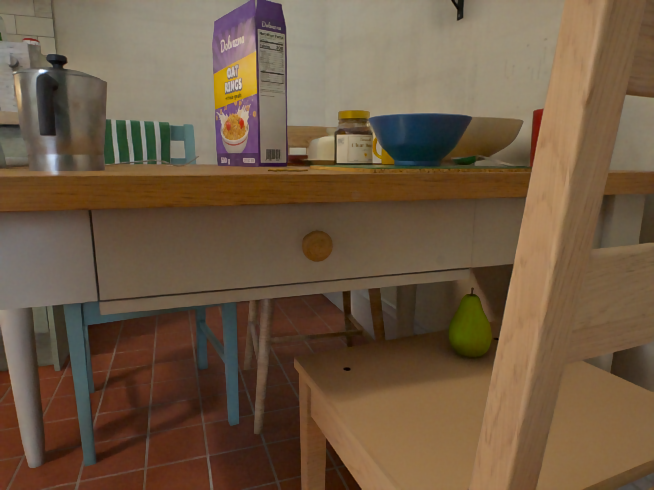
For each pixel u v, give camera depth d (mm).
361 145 770
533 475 310
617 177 620
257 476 1080
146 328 2018
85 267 465
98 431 1254
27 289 451
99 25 1963
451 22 1295
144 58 2046
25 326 1034
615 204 685
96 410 1359
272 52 802
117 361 1688
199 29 2100
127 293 480
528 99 1038
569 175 243
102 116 547
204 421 1306
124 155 1388
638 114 797
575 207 250
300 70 2292
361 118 768
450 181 530
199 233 493
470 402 576
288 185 465
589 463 460
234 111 872
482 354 698
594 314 293
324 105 2369
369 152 783
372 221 562
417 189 517
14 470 1093
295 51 2266
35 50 1644
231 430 1263
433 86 1402
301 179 469
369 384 621
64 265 458
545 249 260
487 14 1150
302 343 1865
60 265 457
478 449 326
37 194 391
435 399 582
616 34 225
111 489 1034
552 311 267
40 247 447
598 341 300
